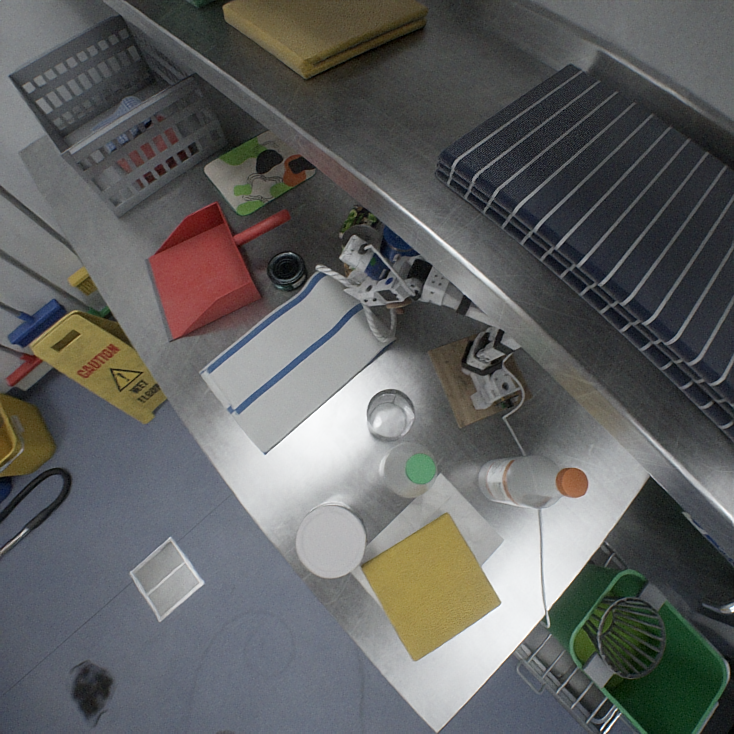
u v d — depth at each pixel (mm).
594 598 712
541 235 232
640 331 224
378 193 280
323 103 315
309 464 624
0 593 1296
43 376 1577
